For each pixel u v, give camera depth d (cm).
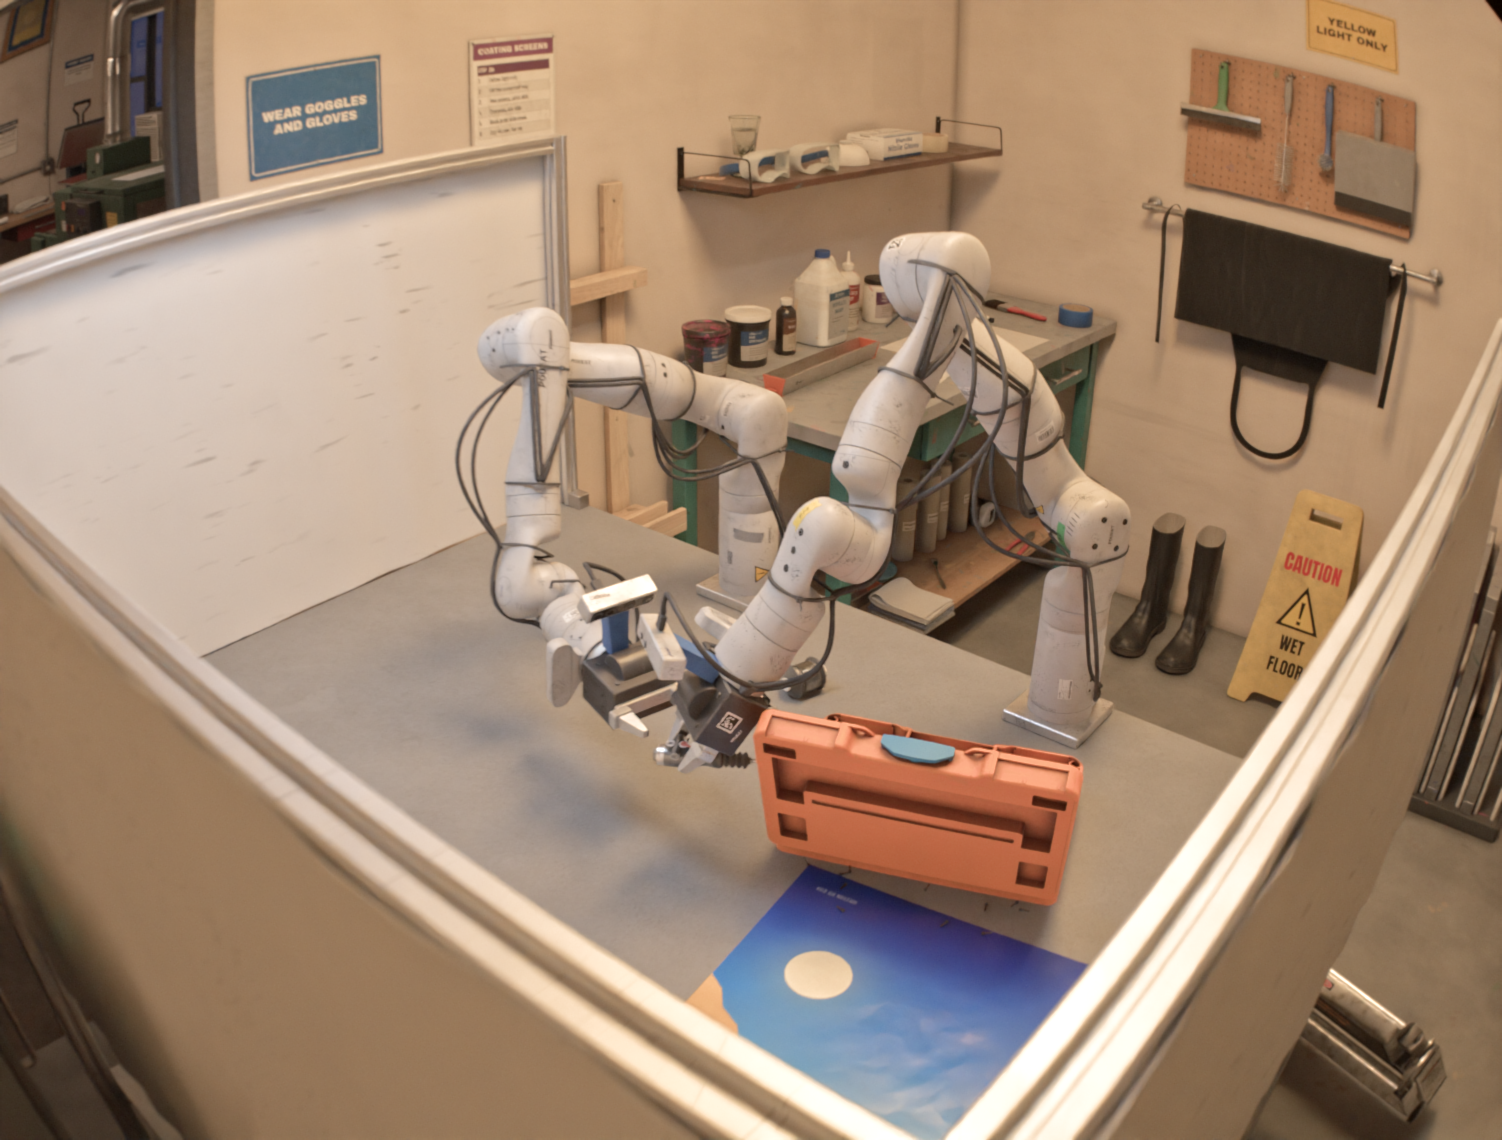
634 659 140.3
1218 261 321.8
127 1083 177.9
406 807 149.6
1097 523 150.1
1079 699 162.8
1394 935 244.9
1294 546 321.7
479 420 211.3
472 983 34.1
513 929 35.9
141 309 154.3
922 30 341.2
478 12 223.2
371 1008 40.0
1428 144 272.3
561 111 249.5
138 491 163.2
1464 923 244.5
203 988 58.7
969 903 135.5
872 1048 116.3
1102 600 156.4
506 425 216.8
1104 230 352.0
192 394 165.6
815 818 133.7
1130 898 135.3
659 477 313.4
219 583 179.3
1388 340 304.5
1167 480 368.7
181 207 196.3
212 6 176.3
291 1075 53.0
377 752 159.8
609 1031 32.1
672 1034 32.2
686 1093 30.1
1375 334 297.8
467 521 216.9
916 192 365.0
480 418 211.3
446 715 168.1
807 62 306.1
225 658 179.9
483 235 198.7
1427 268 287.9
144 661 48.4
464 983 34.4
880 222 354.9
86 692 53.5
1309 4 278.5
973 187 375.4
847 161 306.4
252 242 165.3
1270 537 351.5
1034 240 368.7
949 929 131.7
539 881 138.3
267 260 168.4
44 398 145.8
